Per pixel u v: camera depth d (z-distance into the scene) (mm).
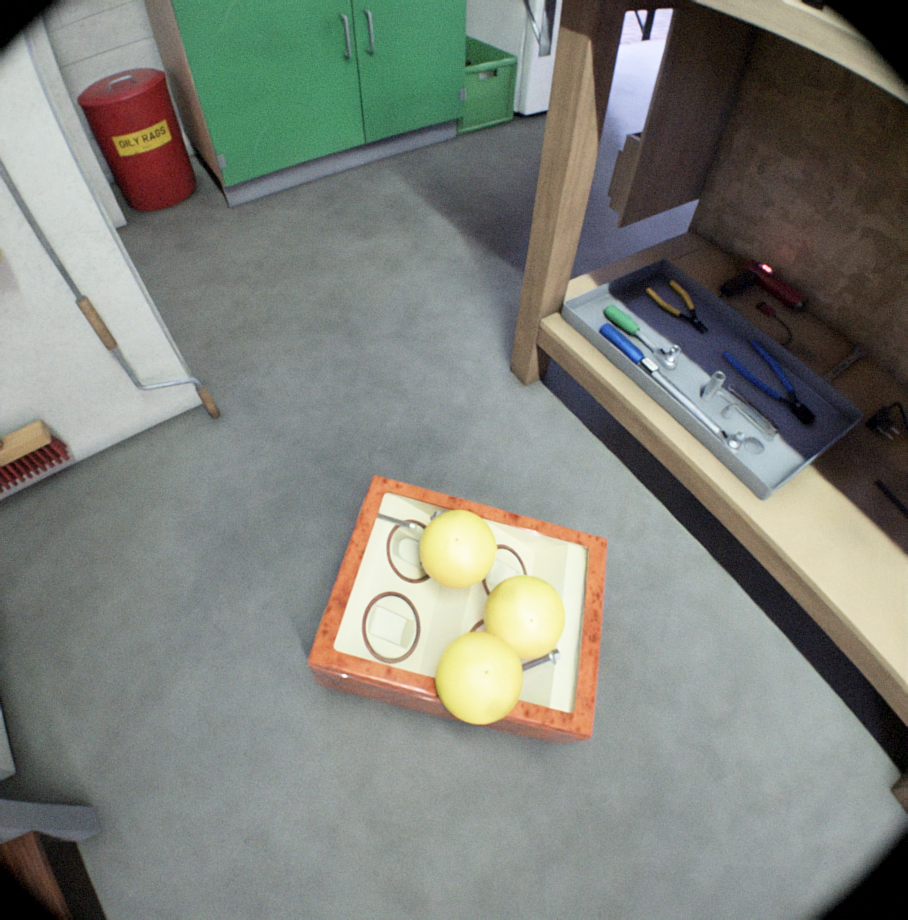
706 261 1256
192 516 1112
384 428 1242
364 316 1464
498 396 1296
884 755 819
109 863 744
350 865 762
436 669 694
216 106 1484
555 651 771
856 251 999
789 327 1125
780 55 921
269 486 1153
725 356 1052
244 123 1568
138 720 879
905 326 977
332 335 1422
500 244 1654
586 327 1073
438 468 1178
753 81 1003
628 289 1186
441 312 1472
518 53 1972
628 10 684
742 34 933
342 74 1615
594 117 793
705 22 867
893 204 886
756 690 902
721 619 979
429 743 867
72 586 1019
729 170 1164
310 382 1326
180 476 1169
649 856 761
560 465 1180
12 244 793
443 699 670
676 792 814
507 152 2013
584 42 689
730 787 813
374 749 861
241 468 1180
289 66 1510
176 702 899
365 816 803
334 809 808
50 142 721
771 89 980
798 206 1064
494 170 1927
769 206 1123
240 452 1205
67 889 710
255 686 918
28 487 1153
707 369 1045
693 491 959
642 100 2361
